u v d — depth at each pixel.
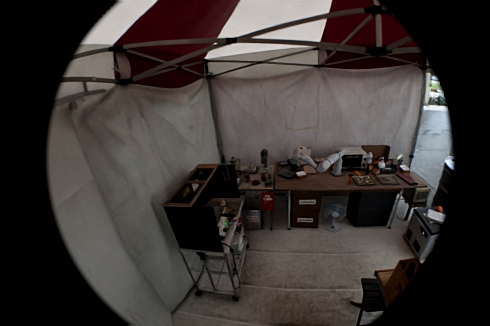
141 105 1.225
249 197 2.563
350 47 0.807
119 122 1.107
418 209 1.789
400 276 0.771
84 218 0.861
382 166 2.132
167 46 1.444
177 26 1.217
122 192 1.094
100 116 0.937
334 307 1.431
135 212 1.185
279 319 1.410
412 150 2.405
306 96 2.378
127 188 1.120
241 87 2.460
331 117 2.456
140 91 1.259
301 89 2.360
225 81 2.470
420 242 1.634
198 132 2.200
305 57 2.213
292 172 2.332
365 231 2.172
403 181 1.896
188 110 2.011
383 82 2.121
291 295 1.596
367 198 2.066
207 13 1.260
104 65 0.969
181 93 1.827
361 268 1.731
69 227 0.759
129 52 1.077
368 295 1.119
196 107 2.234
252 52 2.260
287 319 1.402
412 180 1.858
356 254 1.893
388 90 2.181
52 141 0.696
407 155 2.464
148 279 1.280
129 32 0.968
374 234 2.103
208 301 1.614
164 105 1.539
